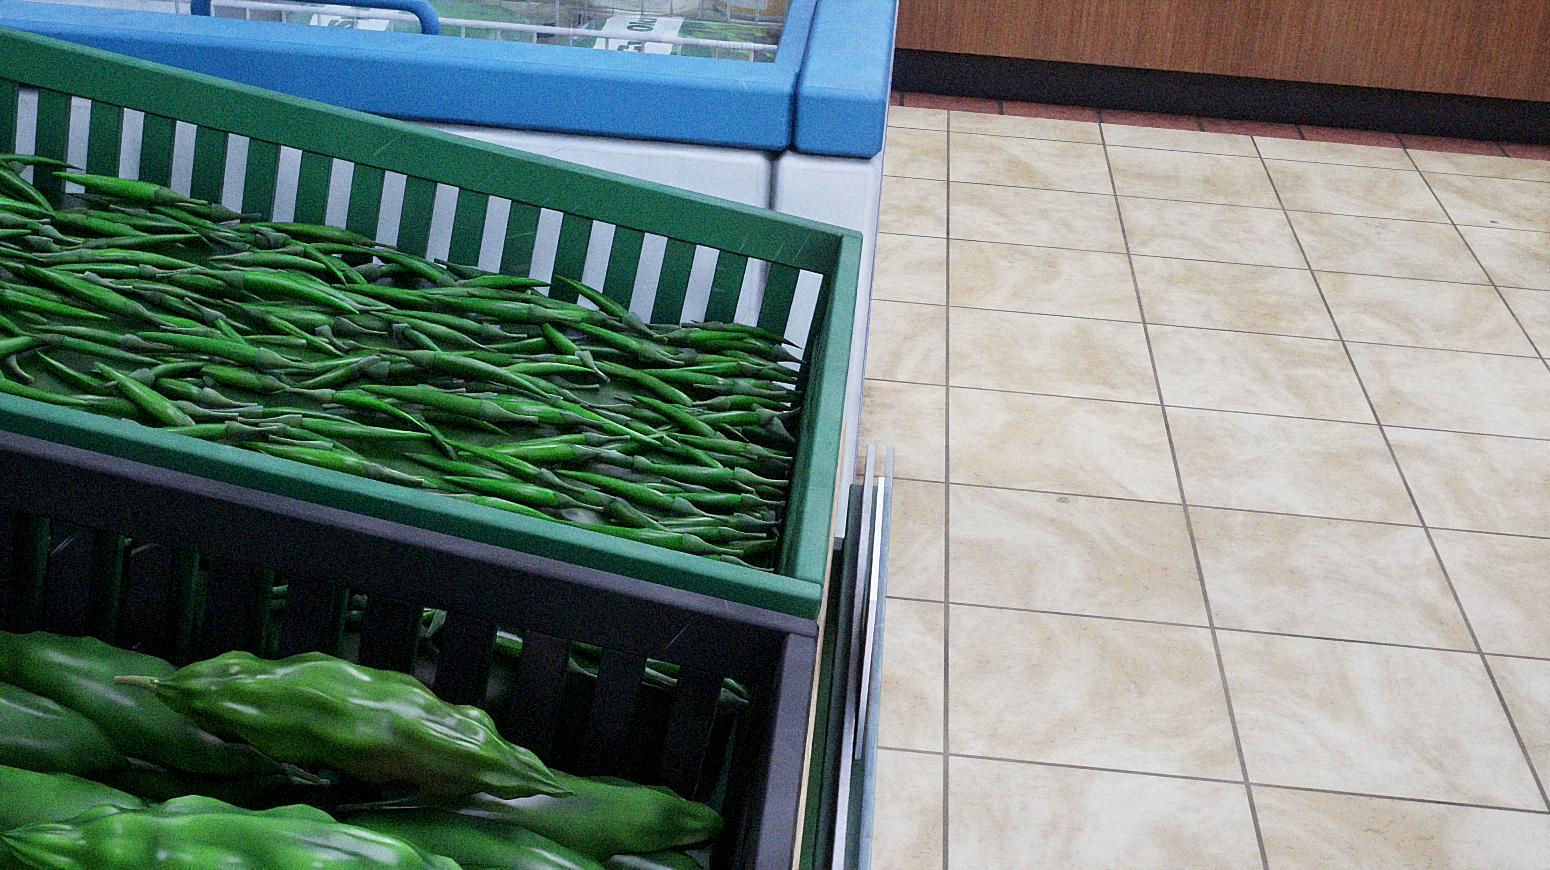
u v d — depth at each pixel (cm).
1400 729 216.3
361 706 66.4
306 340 98.0
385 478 87.2
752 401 102.2
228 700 67.0
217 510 71.1
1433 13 402.6
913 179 370.9
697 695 73.1
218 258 103.6
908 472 263.7
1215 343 309.6
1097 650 226.9
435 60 115.5
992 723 212.4
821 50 121.7
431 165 108.0
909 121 403.1
